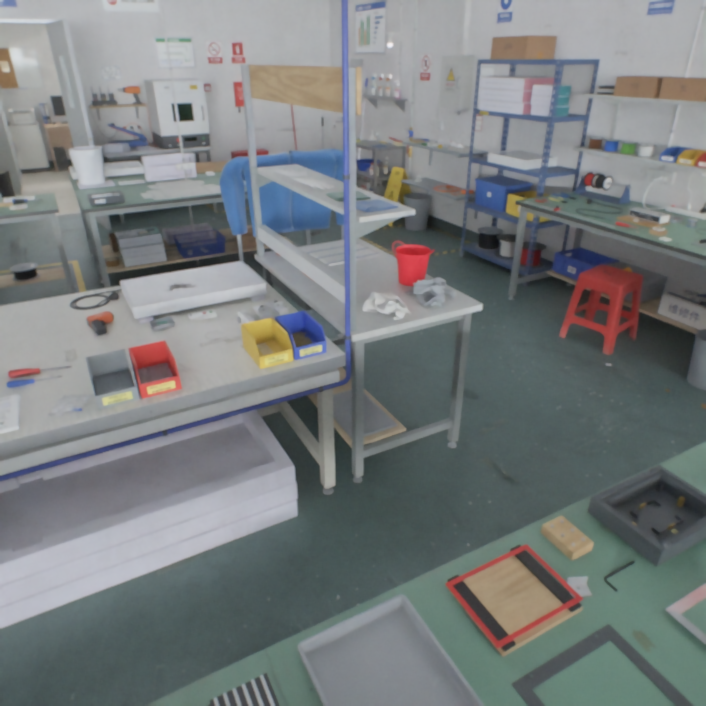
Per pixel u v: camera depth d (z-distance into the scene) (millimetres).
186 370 2021
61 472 2303
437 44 5570
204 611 1955
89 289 4683
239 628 1896
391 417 2675
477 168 5460
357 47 6880
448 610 1073
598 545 1212
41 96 9413
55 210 3950
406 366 3488
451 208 5962
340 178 3331
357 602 1984
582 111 4271
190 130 6490
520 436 2840
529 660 983
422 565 2126
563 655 988
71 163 10027
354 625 1033
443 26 5433
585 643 1008
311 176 2612
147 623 1915
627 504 1305
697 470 1428
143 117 6795
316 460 2481
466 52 5223
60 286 4749
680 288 3895
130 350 1950
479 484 2525
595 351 3648
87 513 2112
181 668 1774
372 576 2082
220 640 1858
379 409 2722
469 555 1190
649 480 1326
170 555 2119
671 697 922
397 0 5979
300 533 2272
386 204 2079
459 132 5574
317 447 2491
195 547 2162
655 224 3454
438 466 2637
